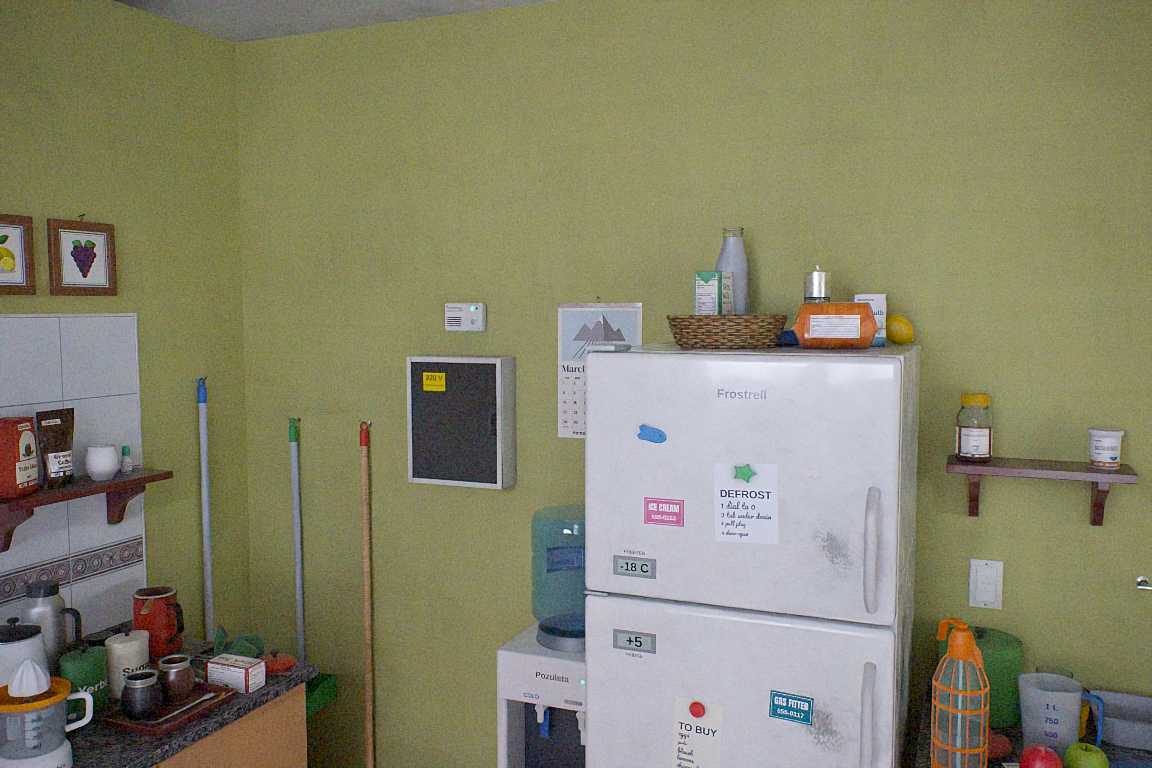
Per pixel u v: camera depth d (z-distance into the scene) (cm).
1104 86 210.1
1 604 231.7
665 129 248.3
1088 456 216.5
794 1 233.7
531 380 268.2
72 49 246.1
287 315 298.7
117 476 251.5
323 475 297.9
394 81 278.0
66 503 247.3
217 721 215.0
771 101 237.5
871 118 228.9
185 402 284.3
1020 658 210.7
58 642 220.8
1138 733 198.3
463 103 270.0
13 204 232.4
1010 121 217.6
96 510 255.8
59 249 242.3
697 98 244.5
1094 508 212.5
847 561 175.0
